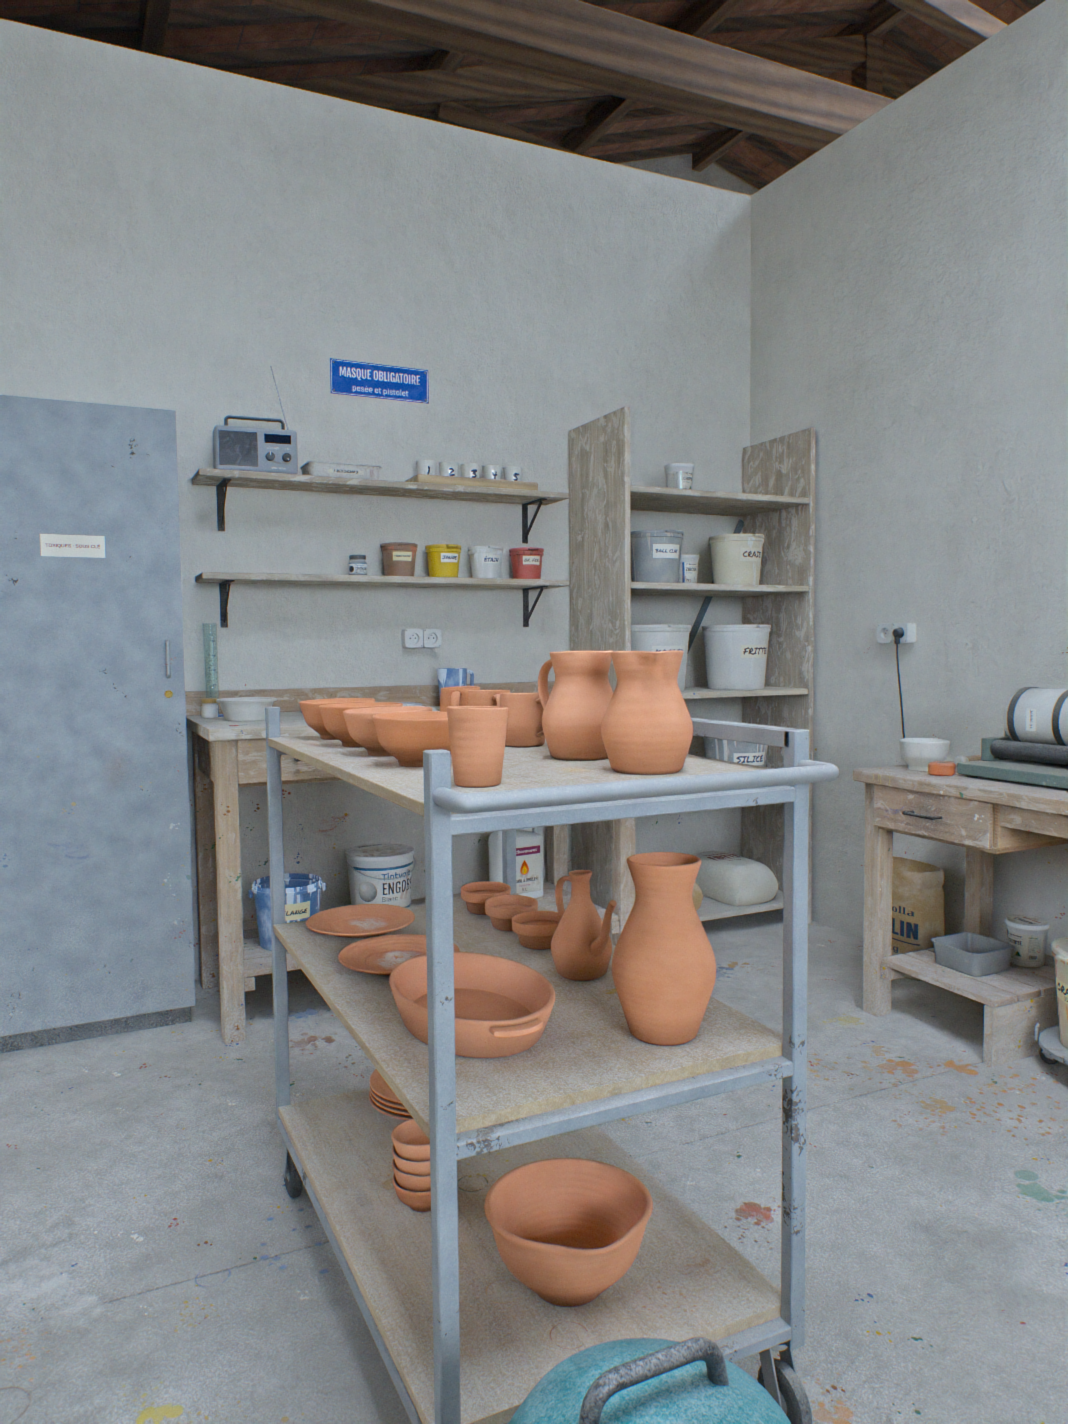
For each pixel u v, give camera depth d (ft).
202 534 10.619
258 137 10.651
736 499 12.014
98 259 10.038
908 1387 4.802
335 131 11.005
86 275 9.998
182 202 10.355
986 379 10.201
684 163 30.314
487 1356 4.212
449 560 11.321
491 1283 4.693
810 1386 4.815
